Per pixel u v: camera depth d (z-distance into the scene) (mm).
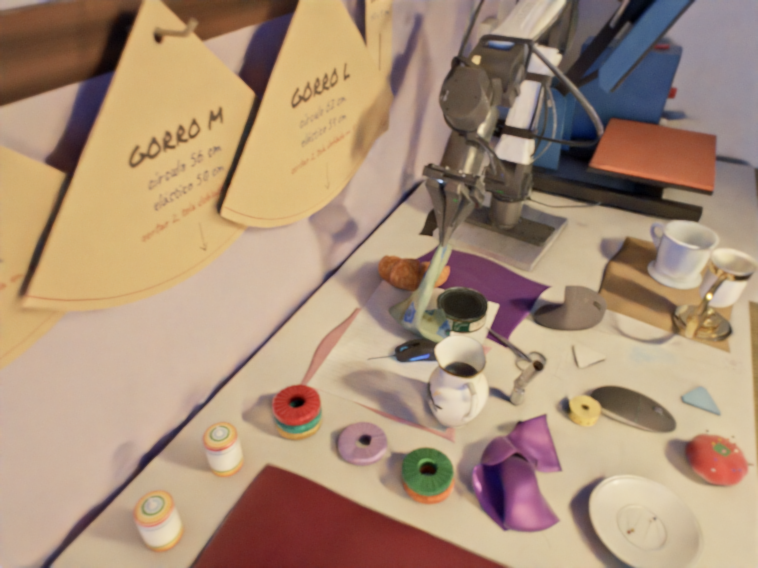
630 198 1195
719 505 664
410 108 1177
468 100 710
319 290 982
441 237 831
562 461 708
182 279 604
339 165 814
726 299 858
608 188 1224
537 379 820
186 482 676
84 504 643
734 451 684
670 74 1294
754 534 636
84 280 489
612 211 1224
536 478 647
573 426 753
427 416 761
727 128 1447
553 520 643
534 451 712
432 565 598
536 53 784
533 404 782
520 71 780
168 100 517
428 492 642
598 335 899
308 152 727
